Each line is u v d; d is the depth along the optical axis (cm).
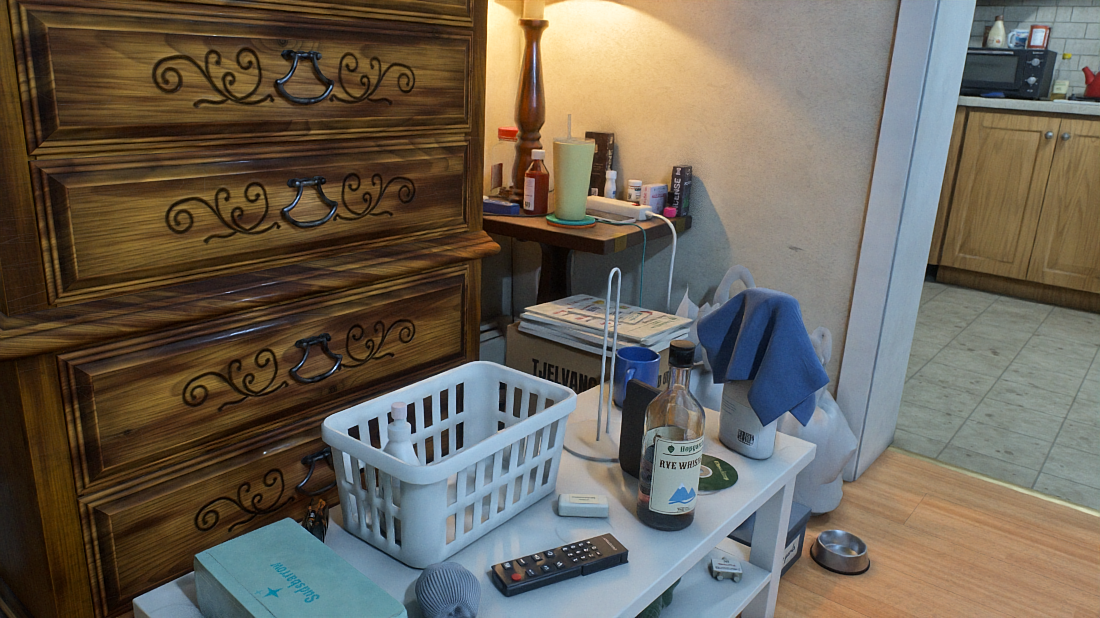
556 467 114.7
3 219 98.5
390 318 149.4
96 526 115.1
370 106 135.2
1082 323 342.3
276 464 136.6
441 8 142.9
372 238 142.8
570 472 122.4
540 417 105.8
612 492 117.2
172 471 123.0
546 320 168.0
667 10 200.0
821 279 192.5
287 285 130.4
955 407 246.8
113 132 104.8
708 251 207.9
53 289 103.9
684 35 198.9
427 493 92.7
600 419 130.0
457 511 98.0
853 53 177.4
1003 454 216.8
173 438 120.6
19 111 97.2
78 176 102.7
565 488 117.7
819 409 178.2
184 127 111.8
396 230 146.4
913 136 173.0
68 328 105.6
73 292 105.6
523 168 203.1
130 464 116.8
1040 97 374.1
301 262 134.0
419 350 157.2
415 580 95.3
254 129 120.4
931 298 369.7
